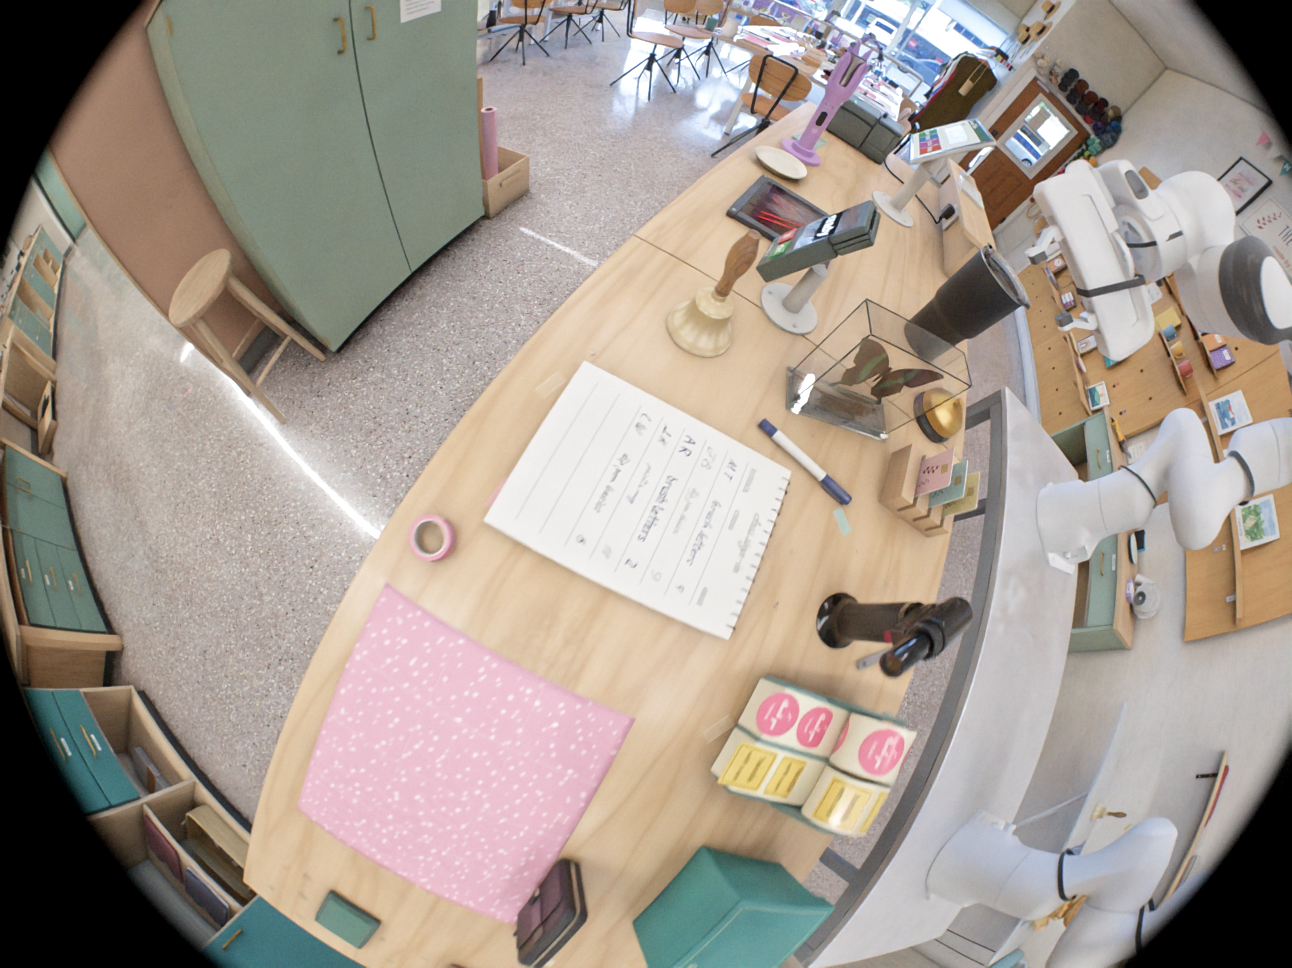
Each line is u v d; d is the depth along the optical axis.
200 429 0.903
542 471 0.359
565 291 1.527
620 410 0.398
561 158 1.831
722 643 0.355
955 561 1.596
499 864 0.218
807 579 0.397
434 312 1.355
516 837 0.237
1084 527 0.447
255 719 0.665
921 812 0.319
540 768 0.273
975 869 0.222
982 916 0.441
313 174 0.616
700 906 0.194
